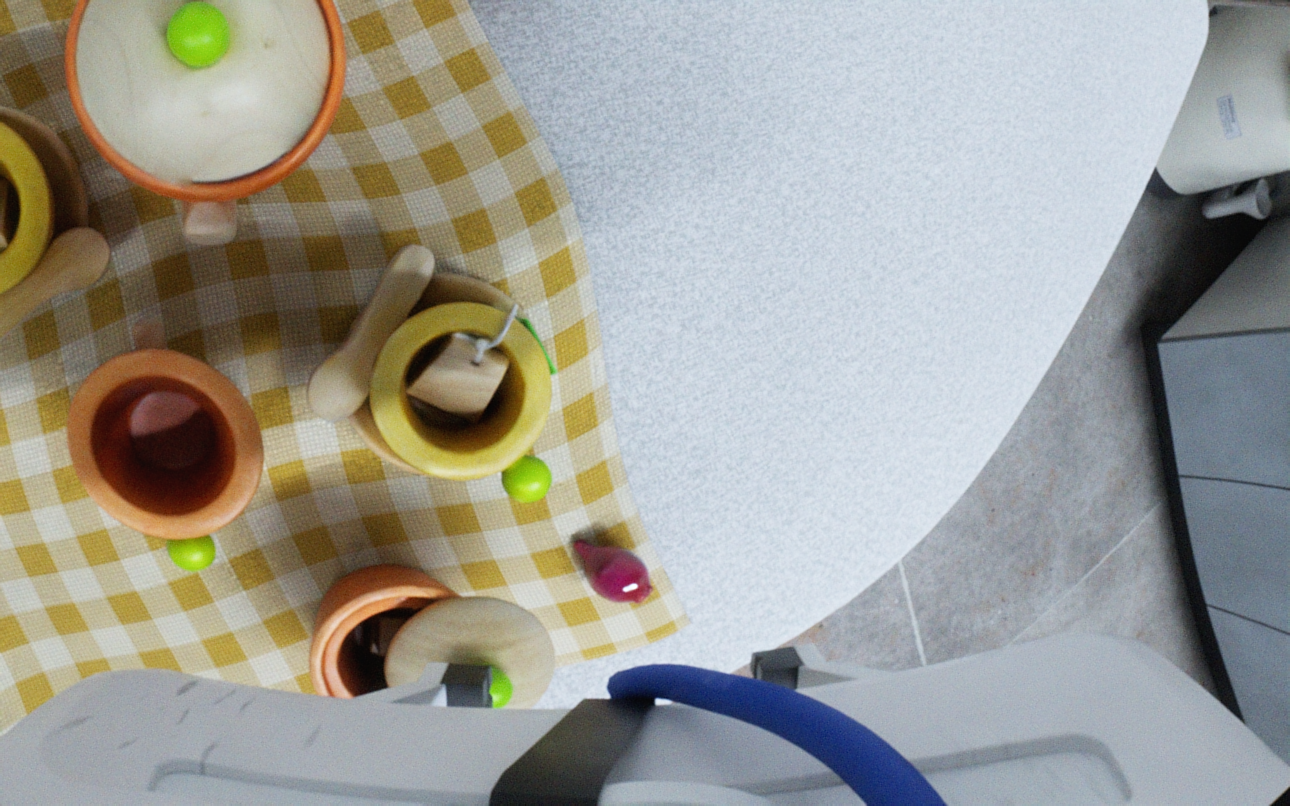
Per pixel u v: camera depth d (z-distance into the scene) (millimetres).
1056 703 104
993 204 376
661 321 320
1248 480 1151
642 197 332
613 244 324
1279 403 1093
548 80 334
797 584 303
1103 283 1474
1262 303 1222
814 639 1138
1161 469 1410
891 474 327
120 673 130
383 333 274
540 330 306
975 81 391
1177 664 1297
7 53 282
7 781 83
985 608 1224
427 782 104
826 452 323
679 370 317
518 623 226
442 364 263
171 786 99
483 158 318
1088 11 428
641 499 299
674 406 313
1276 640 1122
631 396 309
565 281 313
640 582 270
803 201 349
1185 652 1310
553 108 332
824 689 129
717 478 309
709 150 344
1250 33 1267
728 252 335
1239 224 1647
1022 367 359
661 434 308
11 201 247
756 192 345
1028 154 390
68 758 93
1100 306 1458
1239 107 1266
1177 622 1324
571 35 341
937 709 111
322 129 237
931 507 328
